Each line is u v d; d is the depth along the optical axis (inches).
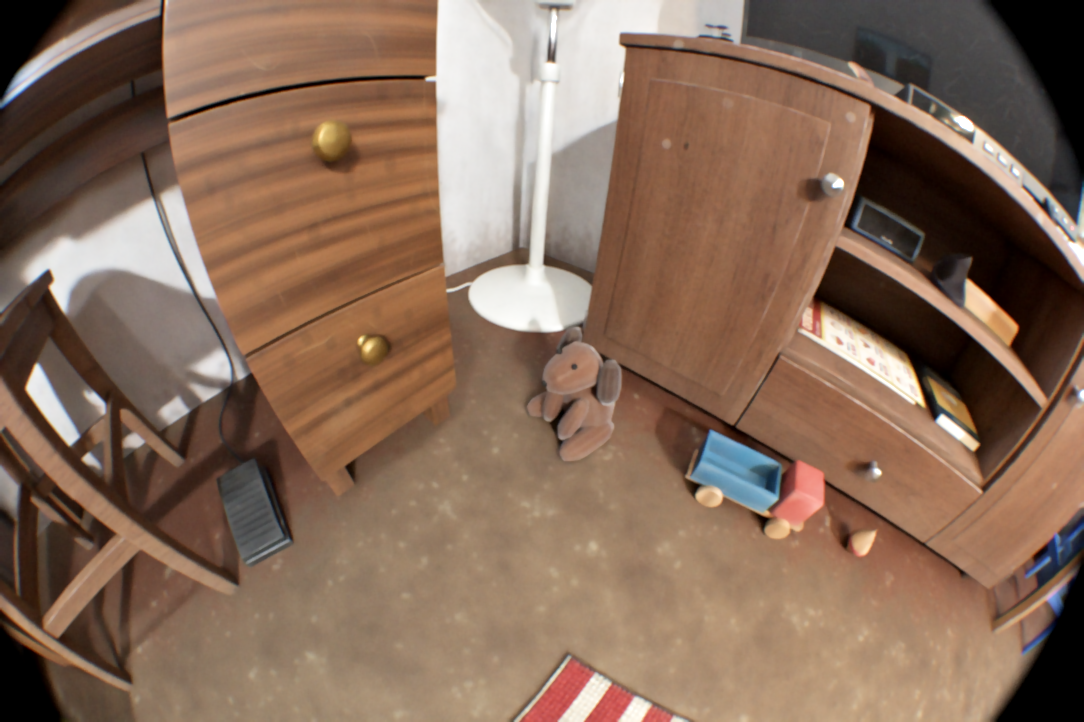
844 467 15.68
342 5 5.95
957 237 11.51
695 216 16.35
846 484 15.86
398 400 17.44
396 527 17.03
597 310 24.28
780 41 11.54
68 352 7.24
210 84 4.68
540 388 26.32
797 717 7.73
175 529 13.32
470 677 11.39
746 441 22.81
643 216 18.41
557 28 19.73
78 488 4.64
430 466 20.37
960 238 11.29
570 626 13.59
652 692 10.73
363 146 9.78
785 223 13.20
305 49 6.20
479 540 16.97
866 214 13.88
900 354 17.13
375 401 16.13
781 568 15.00
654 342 22.21
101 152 6.50
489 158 35.92
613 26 24.21
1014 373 5.35
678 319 20.18
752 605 13.58
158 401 18.05
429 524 17.42
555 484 19.98
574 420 20.25
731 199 14.55
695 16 18.99
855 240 12.25
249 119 6.29
